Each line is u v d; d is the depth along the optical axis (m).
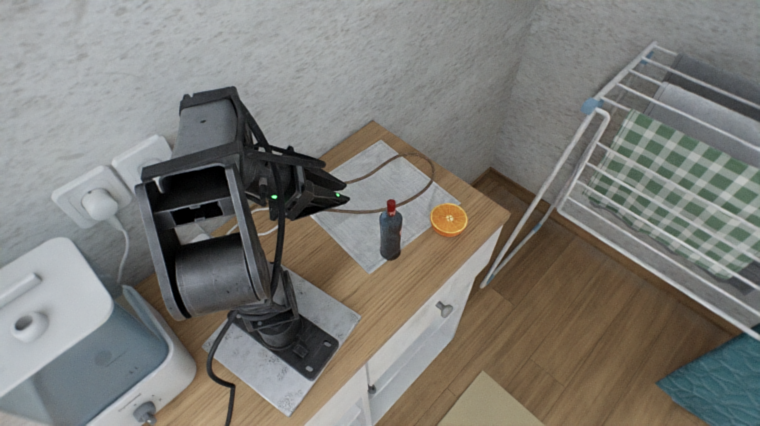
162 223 0.357
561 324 1.557
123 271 0.757
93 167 0.610
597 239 1.719
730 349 1.045
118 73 0.562
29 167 0.549
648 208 0.996
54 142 0.554
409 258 0.814
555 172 1.120
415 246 0.830
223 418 0.655
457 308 1.254
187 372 0.659
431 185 0.917
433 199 0.895
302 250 0.829
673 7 1.089
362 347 0.716
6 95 0.488
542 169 1.727
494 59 1.345
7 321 0.480
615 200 1.059
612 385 1.430
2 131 0.505
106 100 0.570
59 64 0.508
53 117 0.536
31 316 0.471
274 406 0.664
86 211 0.629
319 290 0.767
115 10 0.518
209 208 0.378
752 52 1.028
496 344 1.518
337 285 0.784
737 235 0.888
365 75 0.931
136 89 0.591
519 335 1.536
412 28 0.956
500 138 1.793
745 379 1.064
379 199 0.896
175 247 0.384
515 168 1.834
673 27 1.114
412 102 1.137
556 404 1.399
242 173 0.389
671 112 0.963
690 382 1.208
